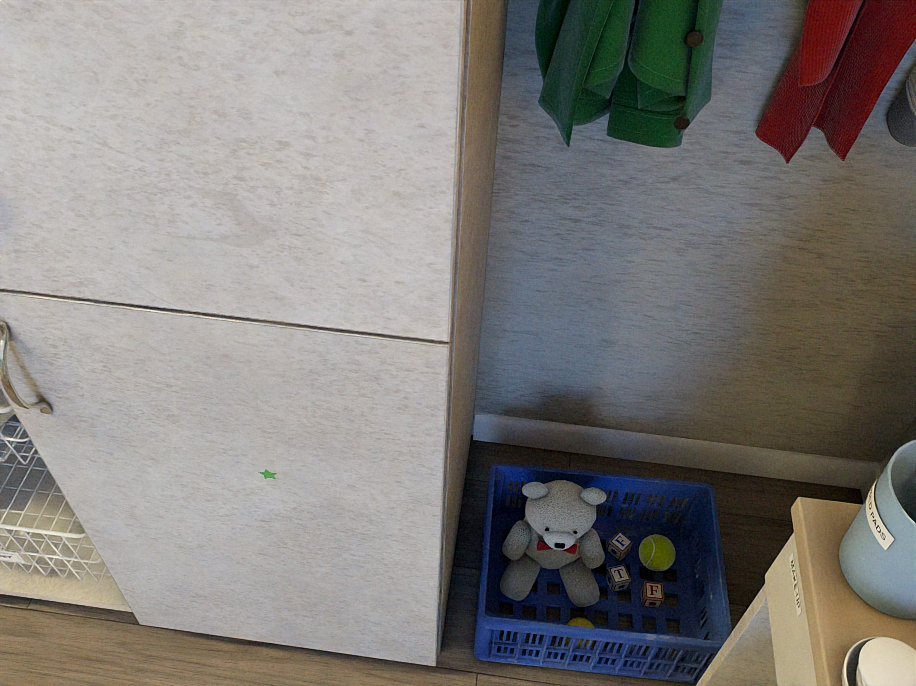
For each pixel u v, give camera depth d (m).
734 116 1.179
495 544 1.642
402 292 0.761
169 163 0.686
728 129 1.195
